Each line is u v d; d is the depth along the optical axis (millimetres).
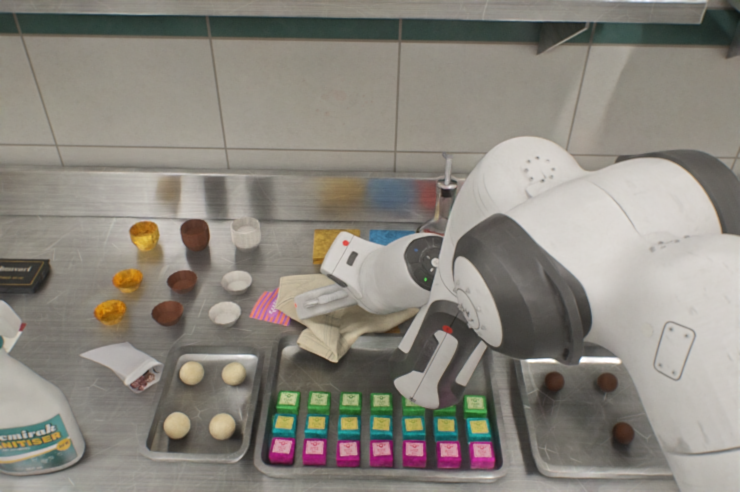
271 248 1221
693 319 371
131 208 1274
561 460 885
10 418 797
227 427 893
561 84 1122
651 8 783
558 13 789
